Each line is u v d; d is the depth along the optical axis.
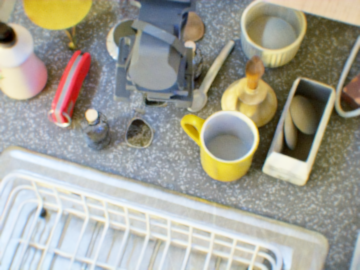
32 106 1.301
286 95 1.304
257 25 1.337
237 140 1.272
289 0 0.781
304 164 1.184
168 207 1.242
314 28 1.343
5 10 2.386
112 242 1.231
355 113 1.248
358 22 0.781
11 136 1.285
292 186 1.253
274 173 1.243
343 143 1.276
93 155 1.273
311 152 1.189
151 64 0.996
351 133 1.281
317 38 1.337
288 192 1.250
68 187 1.128
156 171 1.263
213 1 1.361
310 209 1.241
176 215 1.237
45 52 1.333
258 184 1.255
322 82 1.311
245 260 1.193
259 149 1.274
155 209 1.241
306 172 1.200
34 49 1.335
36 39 1.341
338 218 1.236
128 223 1.191
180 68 1.128
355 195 1.248
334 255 1.217
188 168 1.265
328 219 1.236
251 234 1.227
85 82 1.314
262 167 1.264
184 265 1.193
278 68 1.319
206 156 1.185
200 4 1.360
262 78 1.314
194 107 1.295
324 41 1.335
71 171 1.262
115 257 1.223
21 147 1.277
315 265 1.209
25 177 1.135
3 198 1.249
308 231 1.226
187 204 1.242
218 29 1.344
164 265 1.219
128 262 1.221
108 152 1.274
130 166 1.267
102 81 1.315
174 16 1.009
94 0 1.364
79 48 1.335
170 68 0.998
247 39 1.270
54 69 1.323
